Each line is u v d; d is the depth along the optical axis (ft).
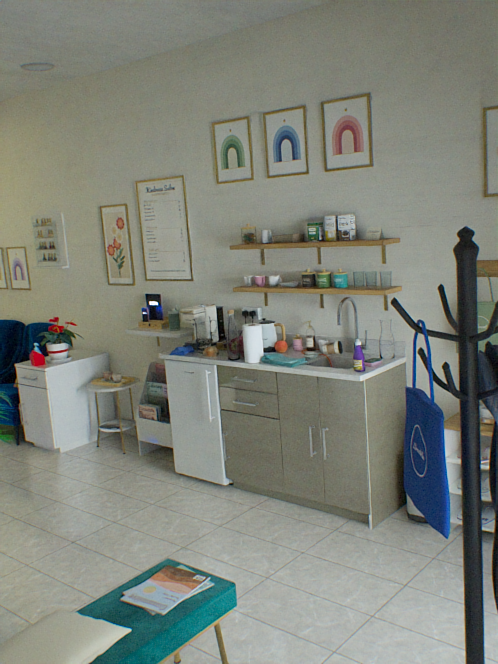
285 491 14.036
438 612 10.166
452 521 12.336
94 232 19.106
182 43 15.580
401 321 13.476
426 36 12.152
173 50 16.030
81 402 18.859
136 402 19.257
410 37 12.341
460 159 12.155
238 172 15.381
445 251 12.638
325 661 9.270
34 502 15.360
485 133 11.738
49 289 20.997
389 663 9.132
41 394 18.249
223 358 14.637
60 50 15.370
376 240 12.796
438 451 5.011
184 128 16.245
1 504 15.389
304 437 13.460
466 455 5.407
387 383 13.020
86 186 18.971
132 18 13.340
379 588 10.913
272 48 14.266
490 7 11.380
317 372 12.870
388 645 9.502
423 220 12.806
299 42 13.827
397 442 13.445
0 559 12.831
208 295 16.718
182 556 12.419
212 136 15.735
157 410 17.325
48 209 20.295
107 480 16.331
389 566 11.544
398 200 13.058
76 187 19.262
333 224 13.615
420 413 5.321
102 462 17.575
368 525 13.060
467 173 12.119
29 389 18.591
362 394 12.412
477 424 5.358
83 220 19.325
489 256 12.132
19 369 18.750
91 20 13.264
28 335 21.348
